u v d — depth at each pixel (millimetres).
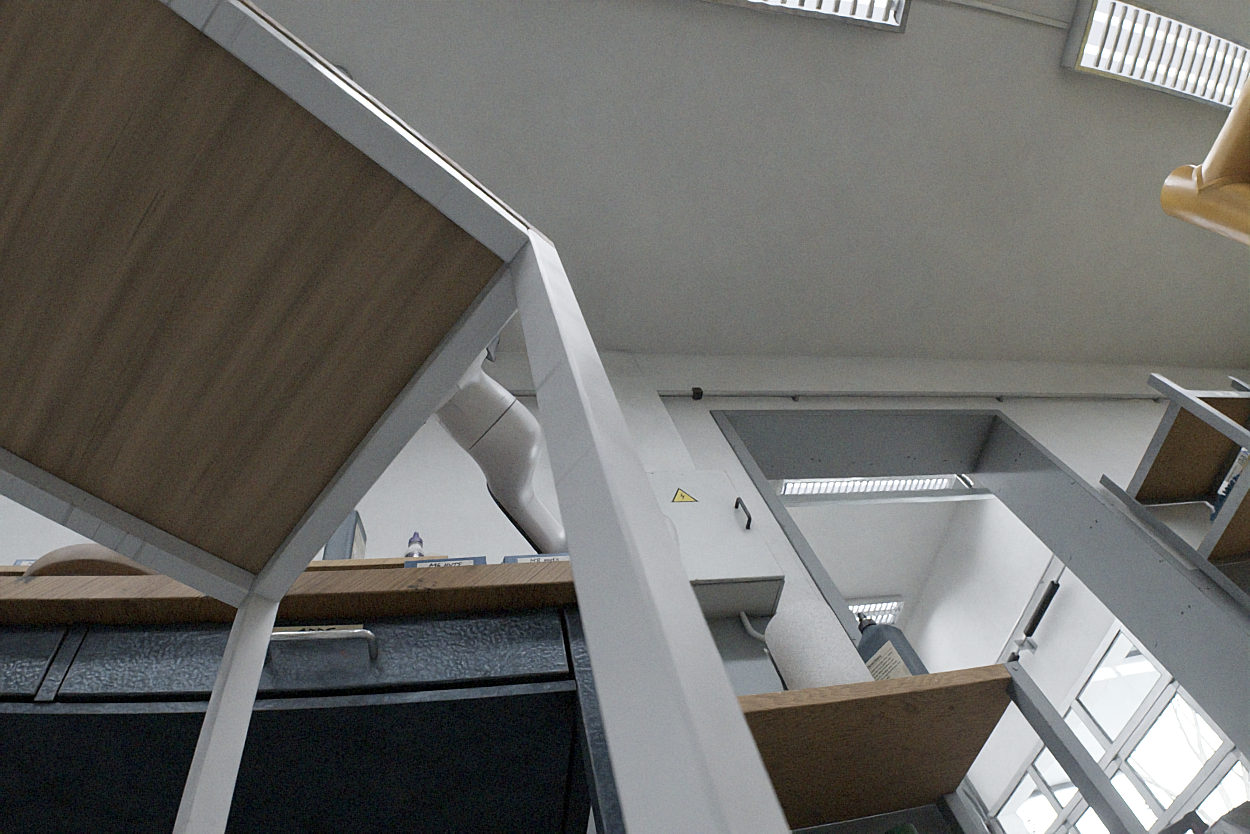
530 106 2258
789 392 2547
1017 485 2519
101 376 452
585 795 845
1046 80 2510
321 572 801
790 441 2503
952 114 2521
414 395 479
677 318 2742
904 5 2212
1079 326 3136
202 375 466
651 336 2761
